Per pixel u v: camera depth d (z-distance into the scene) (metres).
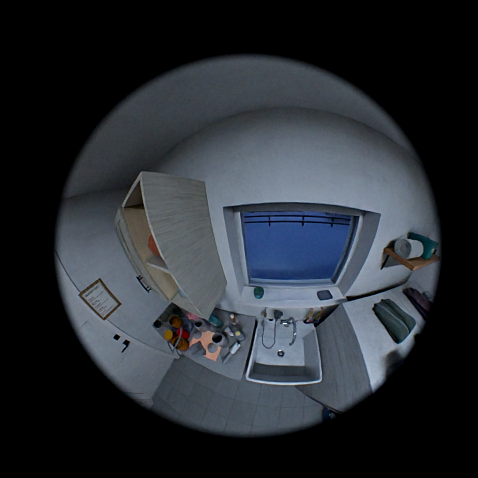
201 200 0.371
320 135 0.166
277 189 0.329
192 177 0.372
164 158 0.330
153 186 0.156
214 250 0.498
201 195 0.366
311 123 0.147
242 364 0.390
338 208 0.372
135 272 0.552
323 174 0.248
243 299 0.665
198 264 0.372
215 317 0.709
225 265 0.571
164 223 0.215
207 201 0.414
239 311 0.832
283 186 0.318
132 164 0.219
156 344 0.492
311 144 0.202
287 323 0.653
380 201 0.176
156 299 0.735
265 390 0.350
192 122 0.176
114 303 0.263
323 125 0.133
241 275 0.723
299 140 0.208
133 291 0.490
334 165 0.213
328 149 0.188
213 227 0.473
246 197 0.372
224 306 0.855
